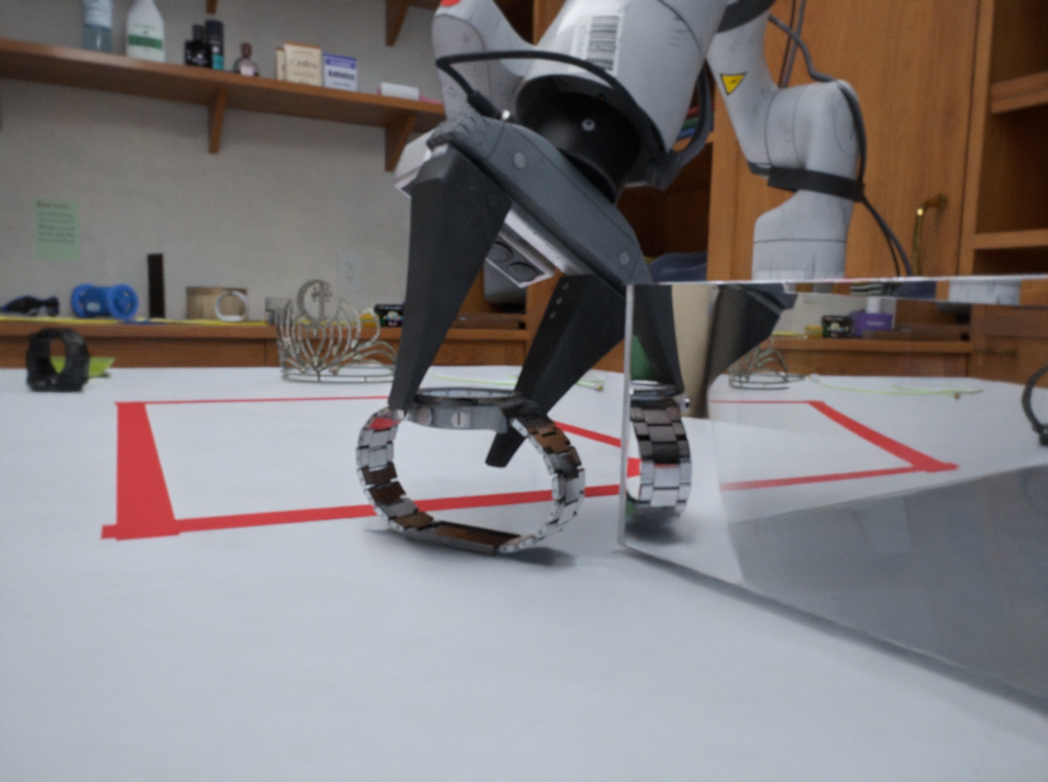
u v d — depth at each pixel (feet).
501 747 0.589
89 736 0.589
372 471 1.163
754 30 2.477
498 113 1.100
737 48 2.508
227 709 0.634
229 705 0.640
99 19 6.179
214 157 7.317
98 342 5.432
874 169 3.867
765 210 4.488
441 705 0.649
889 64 3.781
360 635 0.783
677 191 6.995
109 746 0.577
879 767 0.575
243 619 0.816
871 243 3.892
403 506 1.169
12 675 0.681
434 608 0.859
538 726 0.620
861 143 2.709
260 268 7.598
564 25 1.160
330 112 7.403
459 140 1.037
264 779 0.542
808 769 0.570
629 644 0.778
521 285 1.415
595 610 0.865
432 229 1.026
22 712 0.621
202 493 1.350
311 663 0.719
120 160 6.976
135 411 2.325
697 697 0.674
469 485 1.464
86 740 0.584
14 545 1.039
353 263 7.977
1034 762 0.587
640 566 1.020
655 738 0.607
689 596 0.915
